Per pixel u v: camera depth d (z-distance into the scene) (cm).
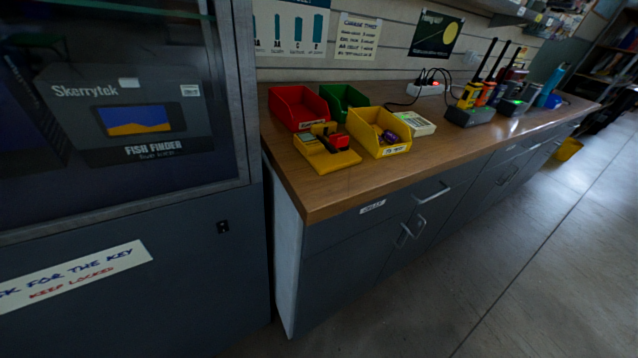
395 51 103.2
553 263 151.0
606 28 260.0
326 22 78.1
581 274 147.9
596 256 163.6
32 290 34.8
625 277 152.8
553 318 120.7
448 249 144.4
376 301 111.1
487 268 138.3
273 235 66.1
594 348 112.2
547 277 141.1
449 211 102.3
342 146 49.1
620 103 376.5
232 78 33.0
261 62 74.0
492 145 72.0
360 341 96.9
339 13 78.9
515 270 140.9
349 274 74.2
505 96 99.4
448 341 103.0
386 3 86.7
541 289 133.5
